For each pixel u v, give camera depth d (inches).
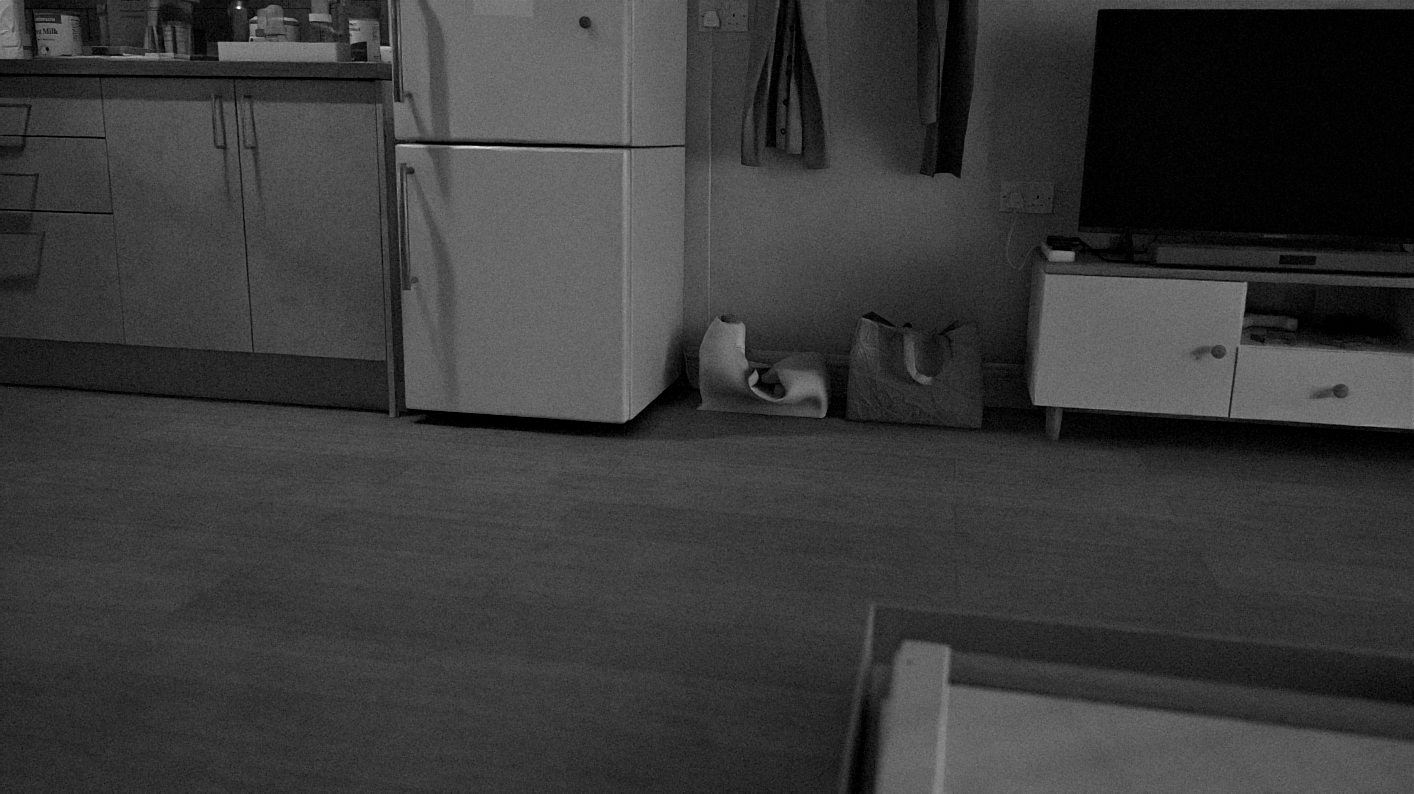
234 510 90.63
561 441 112.66
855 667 66.10
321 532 86.15
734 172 131.62
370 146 114.54
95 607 72.07
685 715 60.26
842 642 69.32
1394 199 112.35
